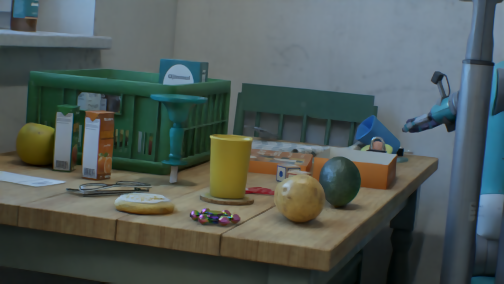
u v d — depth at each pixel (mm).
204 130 2121
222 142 1641
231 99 2937
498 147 1819
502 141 1814
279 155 2174
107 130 1783
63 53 2312
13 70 2106
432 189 2791
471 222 1681
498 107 1809
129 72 2316
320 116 2796
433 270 2807
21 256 1566
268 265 1453
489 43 1654
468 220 1678
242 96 2837
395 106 2803
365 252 2858
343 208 1700
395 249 2576
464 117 1667
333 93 2778
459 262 1685
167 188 1757
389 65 2799
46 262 1555
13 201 1516
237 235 1401
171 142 1803
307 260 1370
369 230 1656
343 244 1445
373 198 1837
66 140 1839
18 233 1565
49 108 1955
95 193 1622
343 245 1446
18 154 1893
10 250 1571
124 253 1516
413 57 2779
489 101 1669
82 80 1926
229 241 1400
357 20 2815
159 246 1430
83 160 1784
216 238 1405
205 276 1482
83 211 1483
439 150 2778
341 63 2837
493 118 1825
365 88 2823
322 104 2792
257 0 2892
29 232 1559
